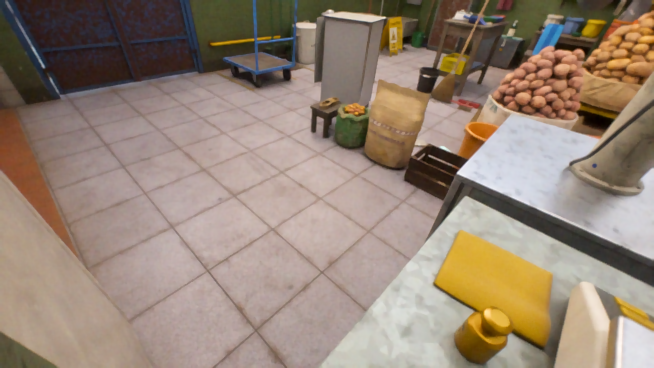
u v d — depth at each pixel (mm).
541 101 1776
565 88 1752
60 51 2582
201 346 1058
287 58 4235
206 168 1965
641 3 2944
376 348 295
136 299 1186
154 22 2997
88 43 2695
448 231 439
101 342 579
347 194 1838
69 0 2470
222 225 1550
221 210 1643
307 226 1586
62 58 2614
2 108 2465
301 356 1053
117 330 784
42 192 1666
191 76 3483
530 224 506
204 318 1142
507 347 304
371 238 1546
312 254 1433
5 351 211
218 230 1520
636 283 383
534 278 369
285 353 1058
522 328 312
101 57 2816
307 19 4398
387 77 3996
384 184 1952
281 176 1948
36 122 2323
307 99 3124
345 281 1321
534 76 1822
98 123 2378
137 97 2864
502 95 2132
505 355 298
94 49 2748
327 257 1424
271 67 3282
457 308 337
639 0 2948
